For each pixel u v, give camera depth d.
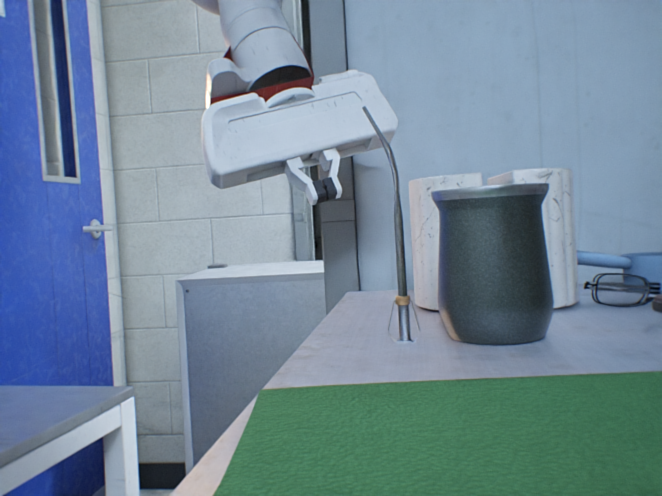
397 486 0.206
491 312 0.415
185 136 2.360
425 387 0.315
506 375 0.345
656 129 0.753
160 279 2.397
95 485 1.901
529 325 0.417
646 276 0.627
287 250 2.313
